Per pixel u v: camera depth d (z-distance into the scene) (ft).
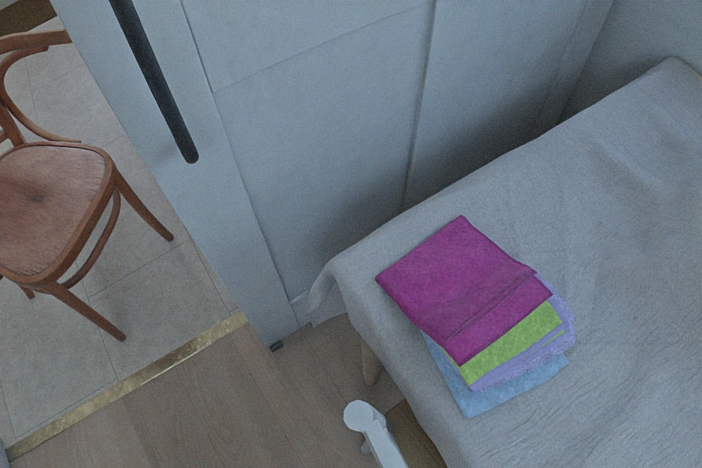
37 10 7.151
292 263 3.277
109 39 1.272
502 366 1.589
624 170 2.093
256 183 2.340
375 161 2.846
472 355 1.582
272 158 2.260
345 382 4.143
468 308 1.710
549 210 2.078
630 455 1.558
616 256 1.890
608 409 1.642
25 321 4.426
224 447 3.878
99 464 3.777
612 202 2.089
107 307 4.501
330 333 4.359
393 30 2.018
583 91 3.753
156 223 4.508
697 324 1.642
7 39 2.914
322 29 1.747
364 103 2.332
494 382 1.571
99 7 1.173
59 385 4.115
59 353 4.268
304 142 2.307
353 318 1.988
